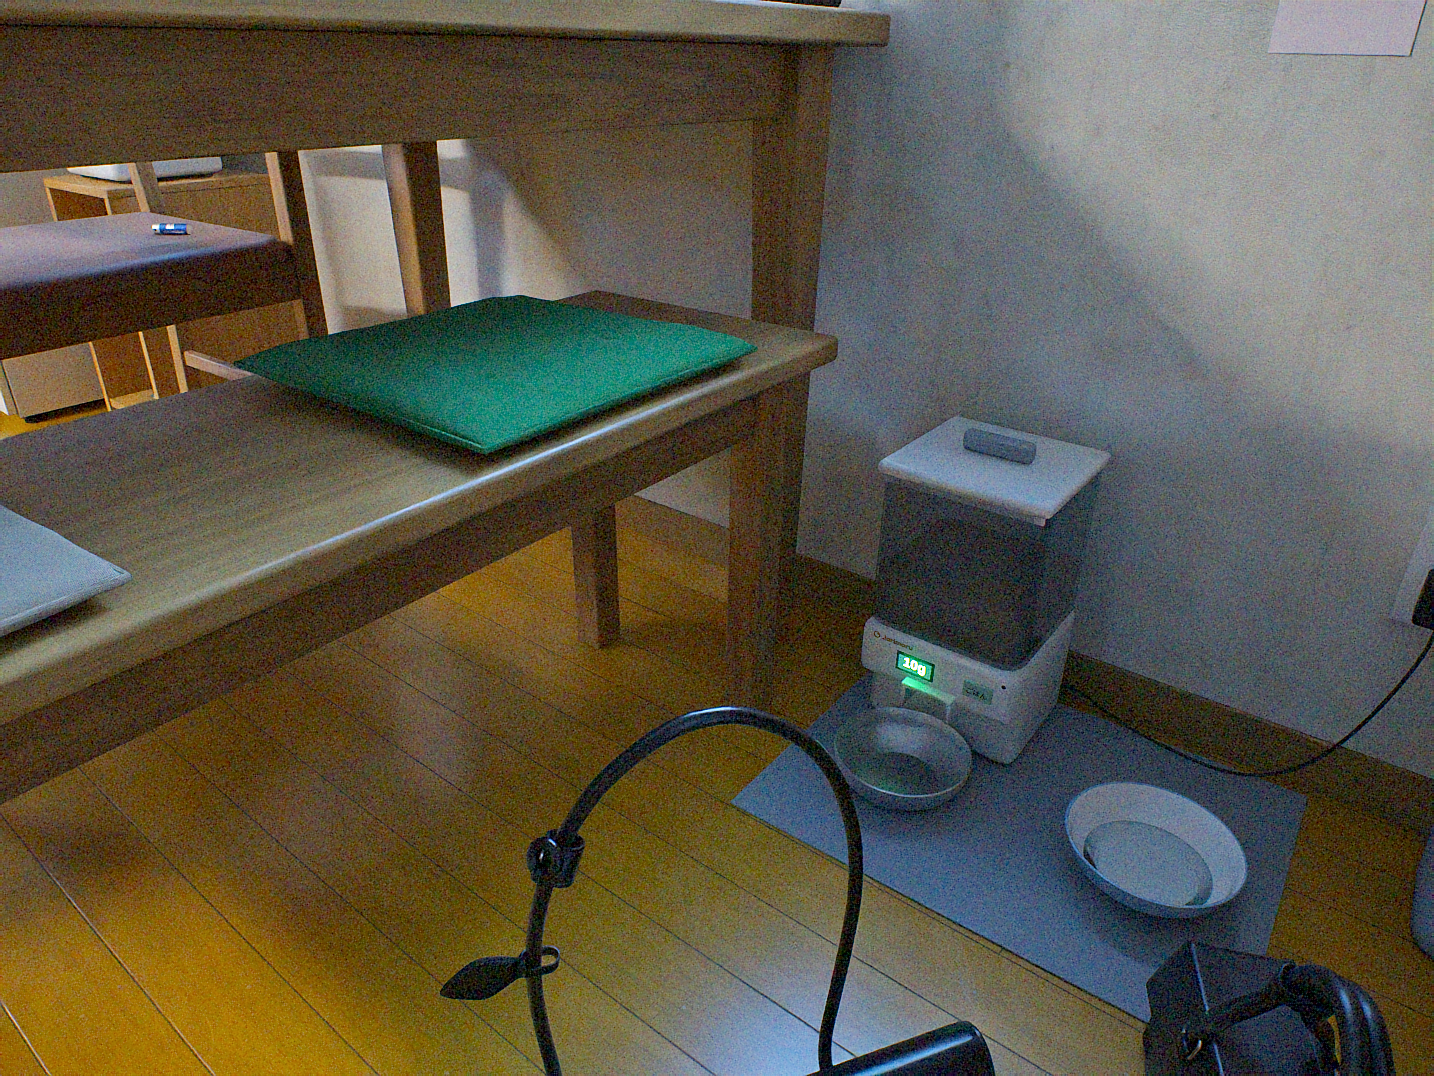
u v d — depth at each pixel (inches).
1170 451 36.48
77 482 22.61
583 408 25.96
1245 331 33.41
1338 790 36.70
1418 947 30.68
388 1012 28.26
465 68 24.86
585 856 33.98
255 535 20.23
